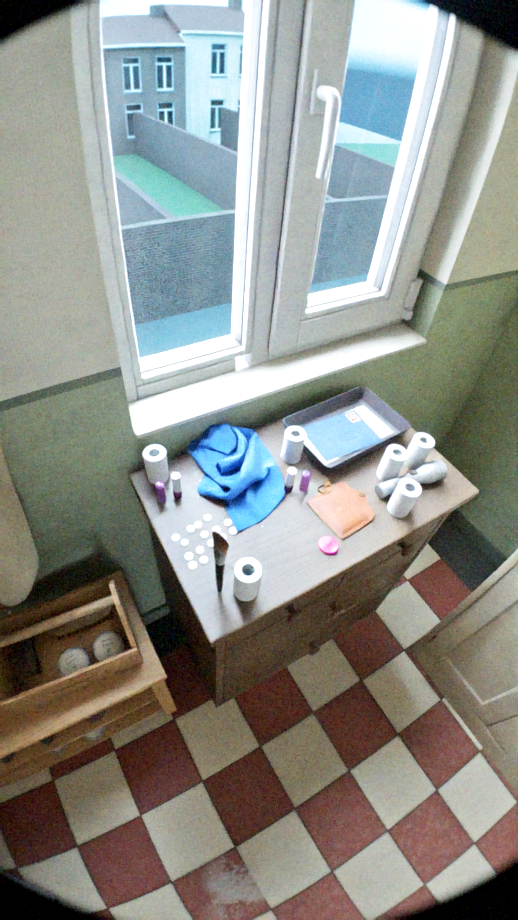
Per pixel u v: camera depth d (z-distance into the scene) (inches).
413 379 49.45
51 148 17.52
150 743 47.96
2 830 39.65
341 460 36.63
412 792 45.60
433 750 48.80
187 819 42.90
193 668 54.25
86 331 24.91
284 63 22.46
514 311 50.86
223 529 31.41
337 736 49.71
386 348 42.51
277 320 35.85
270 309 35.70
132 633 36.15
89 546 39.68
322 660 55.94
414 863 40.29
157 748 47.66
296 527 31.93
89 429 30.15
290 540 31.15
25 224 19.23
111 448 32.52
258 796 44.95
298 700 52.38
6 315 21.77
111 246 25.54
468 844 41.37
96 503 36.01
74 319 24.00
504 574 38.34
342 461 34.61
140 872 38.80
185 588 28.19
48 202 19.09
